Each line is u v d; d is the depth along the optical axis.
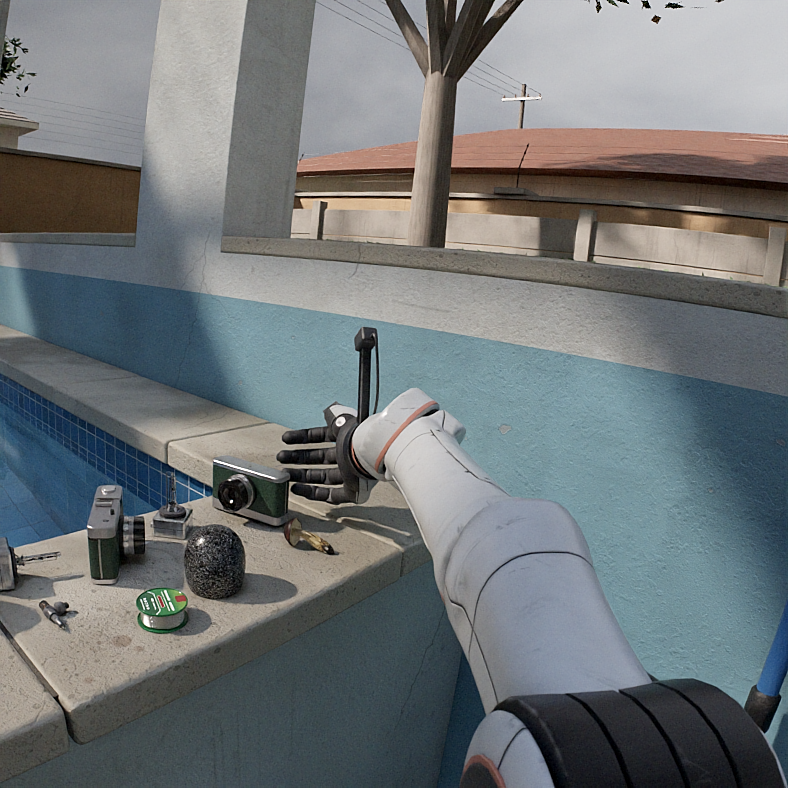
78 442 1.361
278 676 0.643
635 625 0.861
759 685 0.685
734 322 0.741
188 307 1.445
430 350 1.036
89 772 0.451
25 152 5.233
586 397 0.879
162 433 1.117
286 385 1.259
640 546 0.848
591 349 0.867
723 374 0.757
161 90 1.453
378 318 1.096
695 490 0.793
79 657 0.463
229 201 1.336
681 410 0.796
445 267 0.998
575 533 0.280
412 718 0.953
